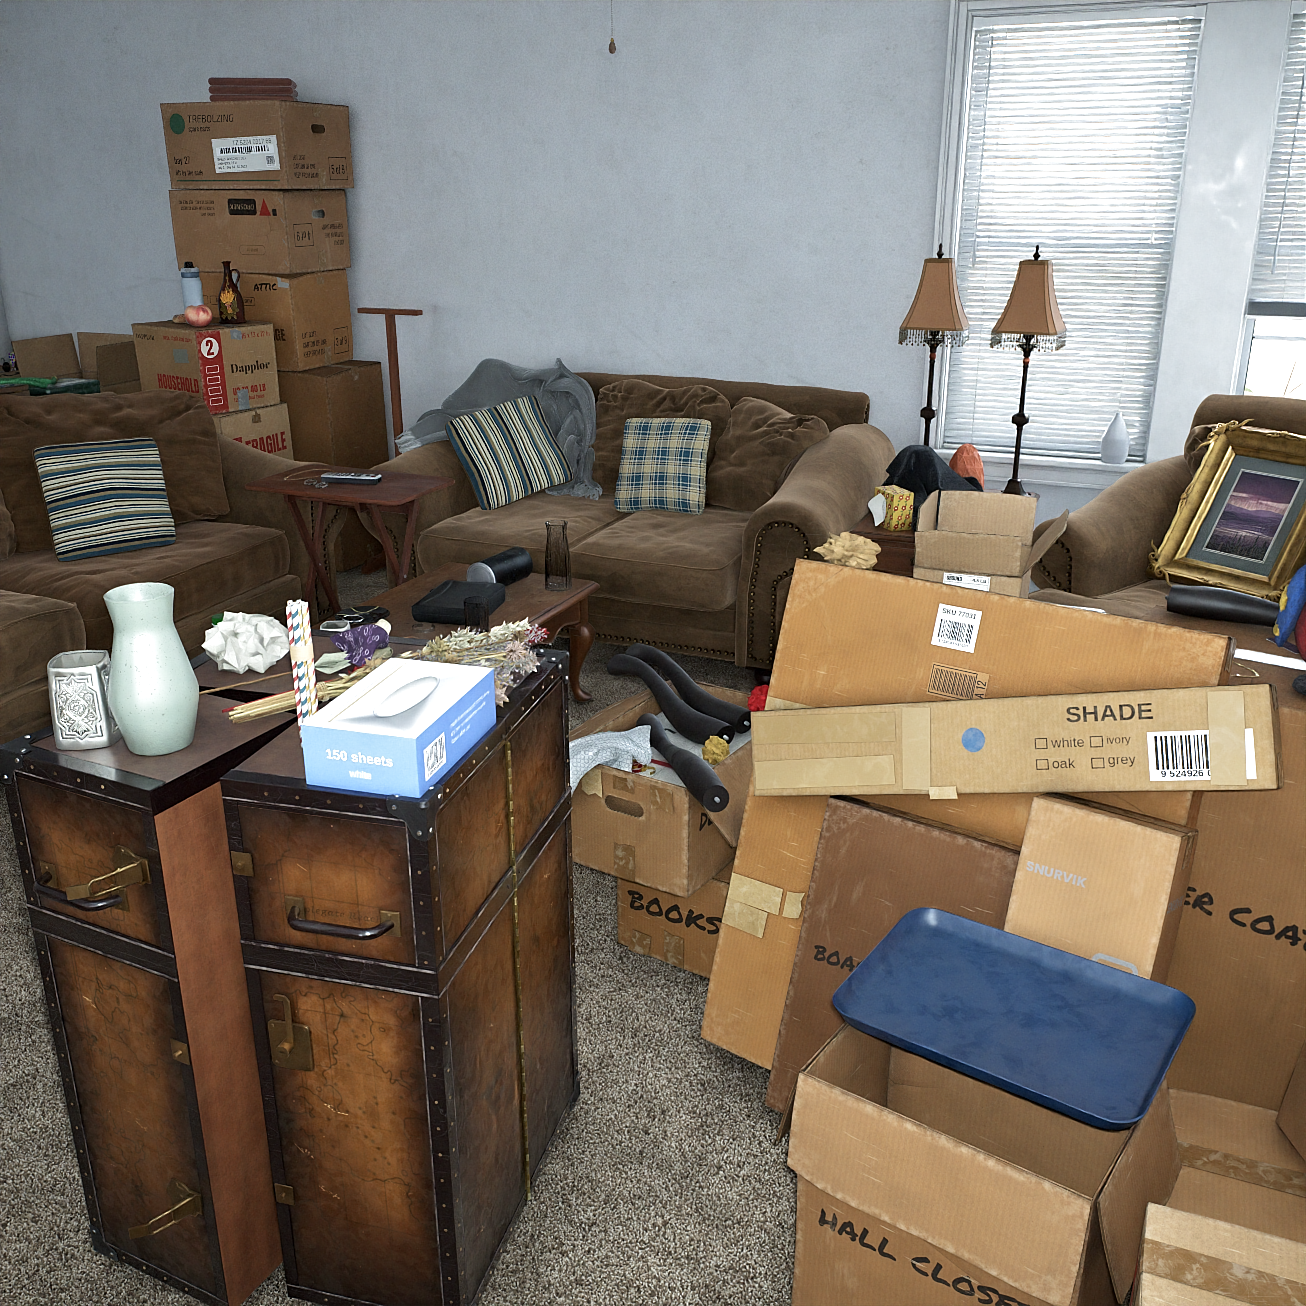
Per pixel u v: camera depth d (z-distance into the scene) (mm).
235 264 5000
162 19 5321
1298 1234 1646
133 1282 1891
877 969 1838
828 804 2166
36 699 3394
